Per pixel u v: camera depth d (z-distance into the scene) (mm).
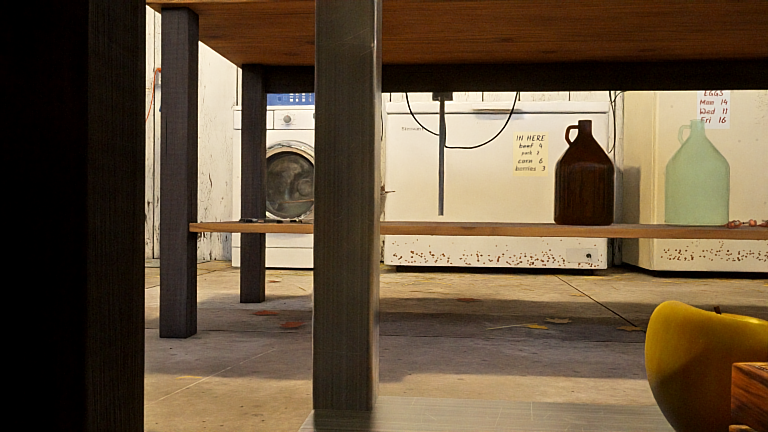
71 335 338
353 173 387
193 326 1672
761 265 3192
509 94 3948
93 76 343
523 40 1905
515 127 3318
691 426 326
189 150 1633
